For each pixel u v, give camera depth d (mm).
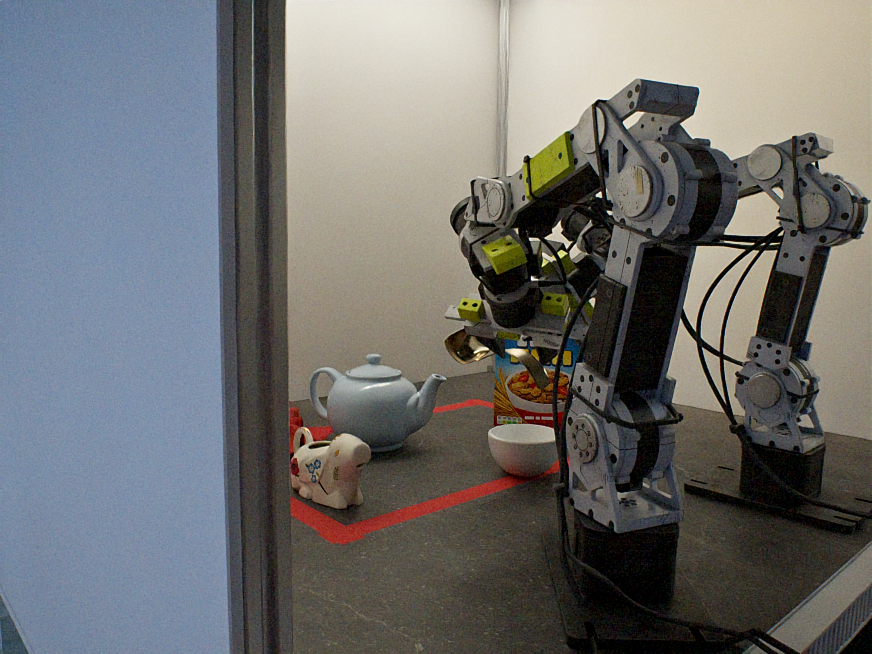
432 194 1640
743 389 893
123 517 327
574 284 1028
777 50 1255
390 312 1587
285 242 244
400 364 1620
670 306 609
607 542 606
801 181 823
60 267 387
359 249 1515
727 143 1339
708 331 1393
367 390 1062
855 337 1189
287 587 257
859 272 1178
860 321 1181
